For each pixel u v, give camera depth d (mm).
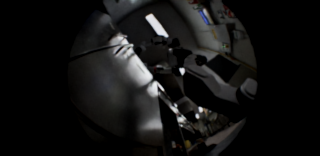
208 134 3921
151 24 1981
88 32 92
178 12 1839
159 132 234
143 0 1086
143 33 2175
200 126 5323
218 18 666
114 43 283
